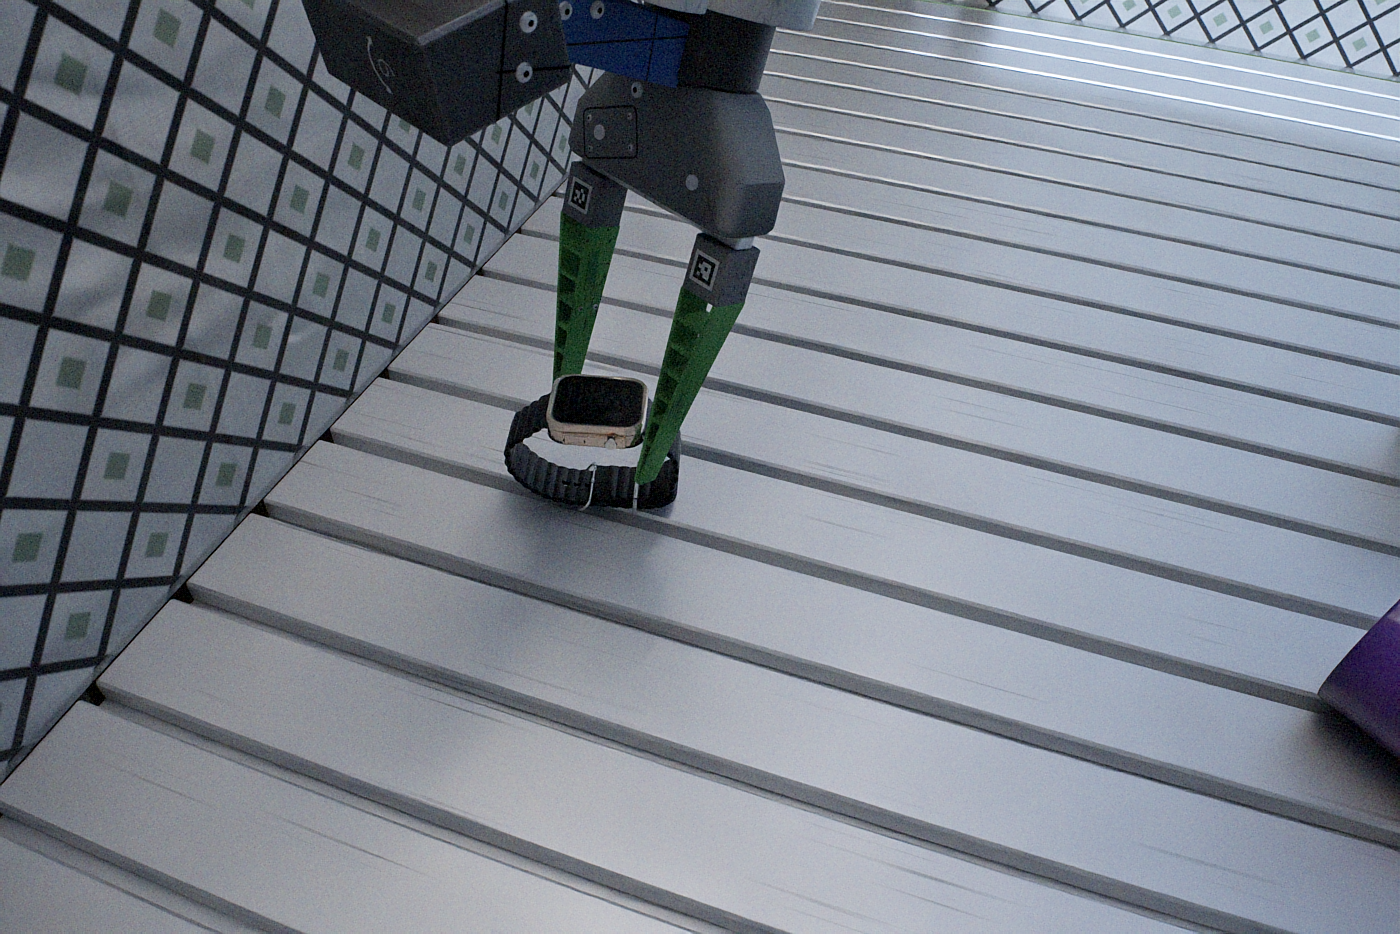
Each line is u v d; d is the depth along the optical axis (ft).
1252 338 1.970
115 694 1.267
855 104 2.724
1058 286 2.066
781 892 1.102
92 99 1.051
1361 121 2.829
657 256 2.098
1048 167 2.485
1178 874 1.130
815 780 1.207
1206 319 1.999
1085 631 1.392
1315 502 1.607
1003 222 2.260
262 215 1.364
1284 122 2.787
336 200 1.516
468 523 1.502
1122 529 1.544
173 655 1.302
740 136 1.141
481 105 0.868
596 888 1.137
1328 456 1.695
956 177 2.419
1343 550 1.527
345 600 1.383
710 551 1.479
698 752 1.232
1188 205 2.375
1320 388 1.841
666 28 1.071
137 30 1.083
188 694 1.259
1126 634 1.390
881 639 1.370
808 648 1.354
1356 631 1.407
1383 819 1.186
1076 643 1.406
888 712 1.283
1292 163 2.582
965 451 1.667
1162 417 1.756
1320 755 1.252
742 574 1.448
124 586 1.282
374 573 1.422
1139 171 2.494
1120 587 1.455
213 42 1.195
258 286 1.394
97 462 1.188
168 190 1.189
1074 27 3.300
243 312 1.377
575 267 1.424
